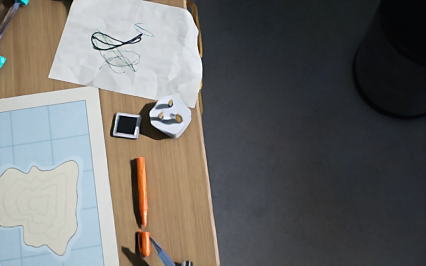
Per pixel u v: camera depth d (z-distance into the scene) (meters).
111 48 1.067
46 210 0.986
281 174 1.914
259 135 1.949
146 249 0.961
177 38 1.074
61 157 1.011
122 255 0.968
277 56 2.026
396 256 1.847
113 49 1.067
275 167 1.920
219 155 1.929
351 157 1.932
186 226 0.982
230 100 1.981
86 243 0.972
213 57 2.022
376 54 1.788
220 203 1.886
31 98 1.039
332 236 1.861
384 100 1.906
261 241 1.854
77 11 1.085
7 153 1.012
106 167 1.007
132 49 1.067
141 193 0.985
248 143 1.941
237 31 2.050
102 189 0.996
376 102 1.943
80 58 1.061
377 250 1.851
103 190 0.996
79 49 1.066
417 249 1.853
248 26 2.056
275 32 2.051
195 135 1.025
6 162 1.007
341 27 2.059
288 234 1.861
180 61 1.062
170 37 1.075
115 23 1.081
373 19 1.791
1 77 1.050
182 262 0.966
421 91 1.793
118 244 0.973
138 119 1.027
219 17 2.064
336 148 1.940
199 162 1.012
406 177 1.916
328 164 1.925
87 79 1.050
